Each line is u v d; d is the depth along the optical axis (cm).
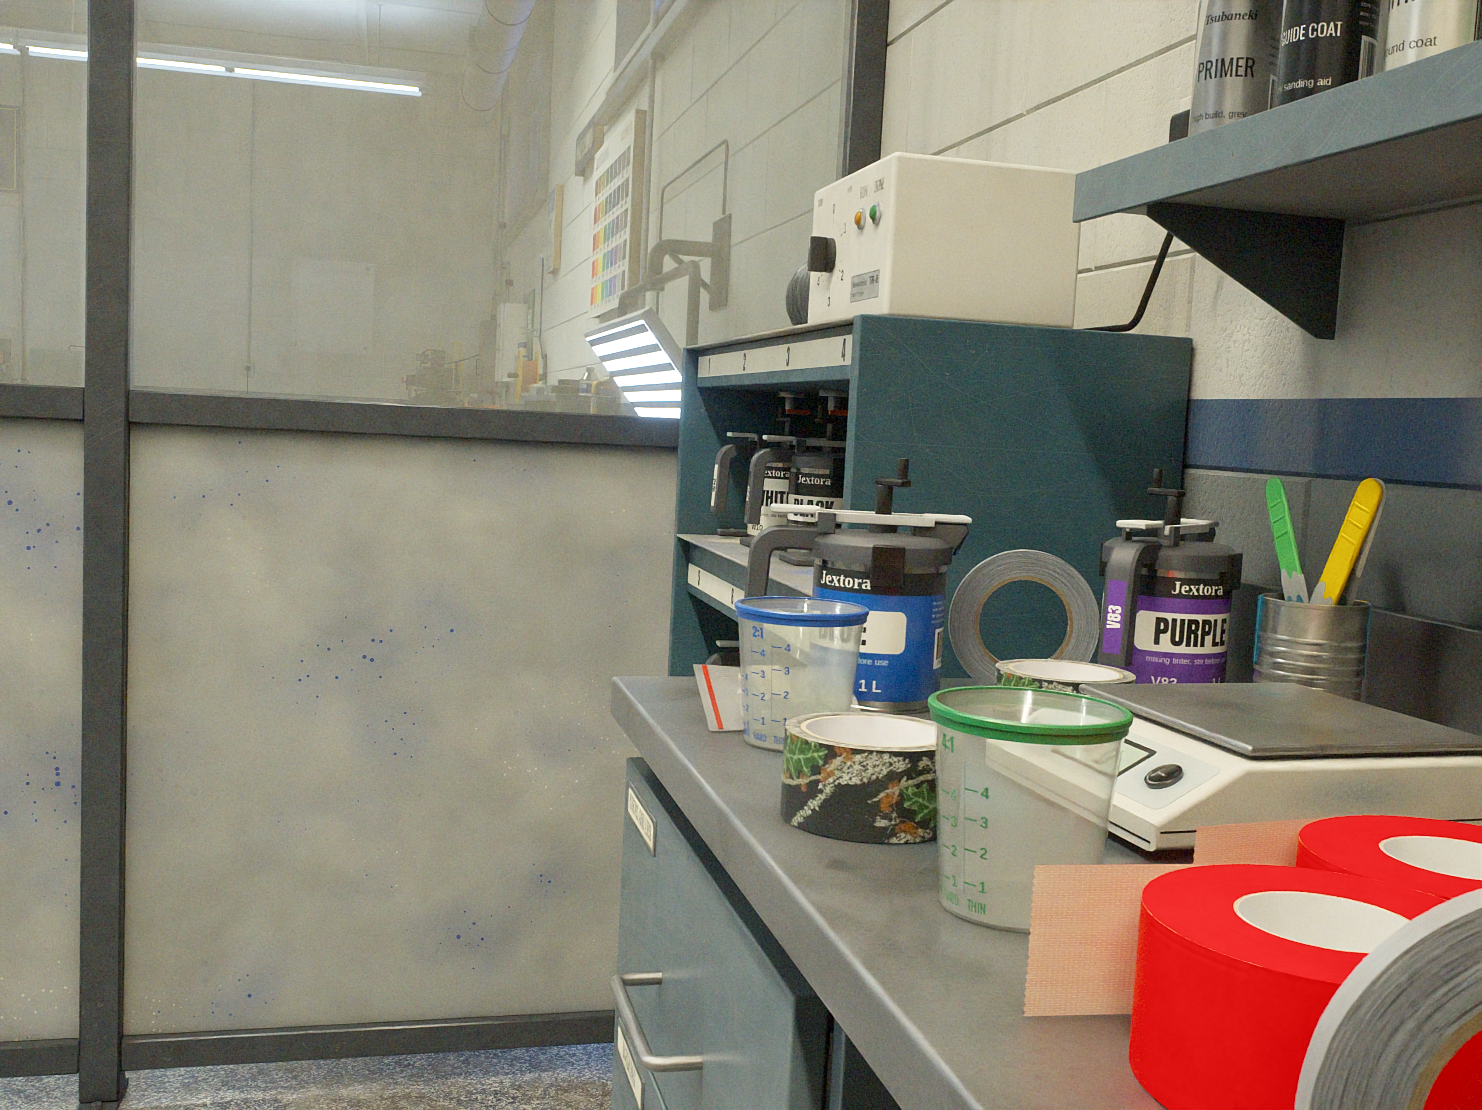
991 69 197.2
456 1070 244.7
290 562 226.5
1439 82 81.4
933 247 140.8
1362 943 52.3
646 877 112.0
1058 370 142.1
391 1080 239.8
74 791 222.2
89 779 220.1
